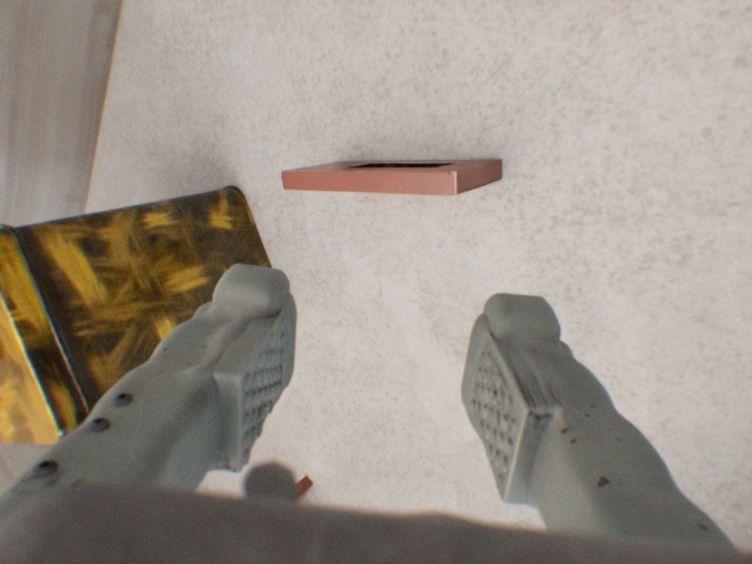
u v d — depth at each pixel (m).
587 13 0.331
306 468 0.656
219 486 0.809
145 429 0.075
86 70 0.645
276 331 0.110
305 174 0.405
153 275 0.477
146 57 0.614
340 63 0.454
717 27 0.295
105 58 0.652
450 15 0.384
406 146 0.438
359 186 0.377
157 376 0.086
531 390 0.092
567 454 0.080
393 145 0.445
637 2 0.314
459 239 0.433
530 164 0.380
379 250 0.487
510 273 0.414
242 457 0.094
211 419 0.087
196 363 0.093
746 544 0.365
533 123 0.371
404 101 0.427
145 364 0.091
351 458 0.597
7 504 0.059
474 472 0.494
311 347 0.584
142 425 0.075
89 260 0.437
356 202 0.487
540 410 0.087
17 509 0.058
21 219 0.742
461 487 0.510
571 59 0.344
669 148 0.325
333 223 0.512
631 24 0.319
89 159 0.750
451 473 0.512
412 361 0.501
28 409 0.417
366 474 0.590
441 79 0.403
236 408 0.089
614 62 0.330
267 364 0.103
